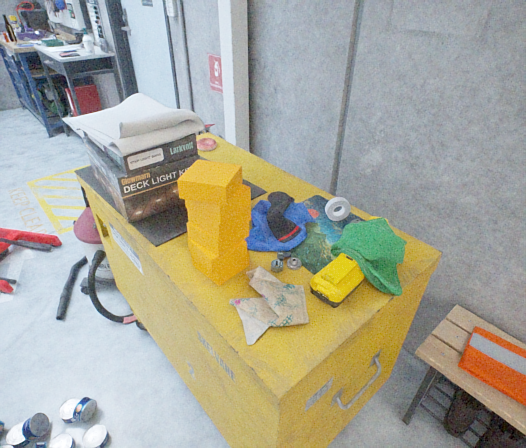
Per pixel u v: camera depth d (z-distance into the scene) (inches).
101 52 119.49
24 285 78.90
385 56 47.50
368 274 30.82
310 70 58.25
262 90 69.25
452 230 49.53
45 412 56.07
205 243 30.92
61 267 83.84
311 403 29.98
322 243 37.36
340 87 54.99
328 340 27.46
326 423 37.24
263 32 63.12
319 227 39.72
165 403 57.32
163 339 49.71
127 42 116.22
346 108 56.24
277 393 23.93
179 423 54.75
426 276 36.16
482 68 39.41
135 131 35.22
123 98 129.26
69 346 66.02
